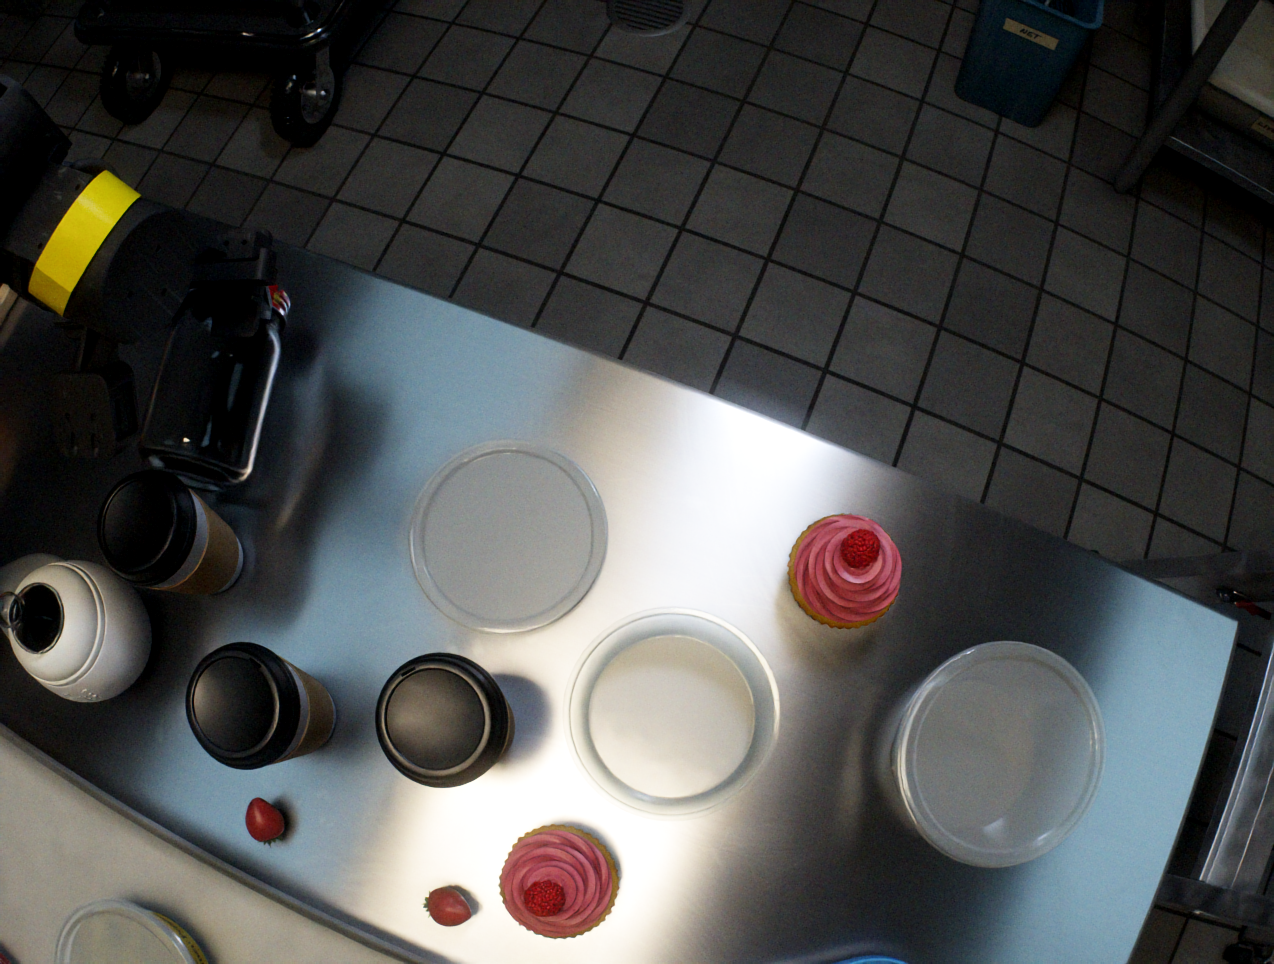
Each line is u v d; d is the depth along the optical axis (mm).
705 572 565
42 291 347
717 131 1658
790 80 1687
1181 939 1269
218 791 538
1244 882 810
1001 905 508
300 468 589
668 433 587
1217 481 1466
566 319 1568
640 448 586
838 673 548
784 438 585
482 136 1671
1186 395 1508
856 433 1505
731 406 591
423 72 1719
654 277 1583
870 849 521
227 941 510
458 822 532
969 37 1642
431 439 591
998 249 1585
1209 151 1394
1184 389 1511
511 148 1661
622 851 526
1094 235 1591
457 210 1630
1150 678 538
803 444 583
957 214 1604
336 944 510
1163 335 1538
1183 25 1476
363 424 595
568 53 1717
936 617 554
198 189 1673
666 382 596
